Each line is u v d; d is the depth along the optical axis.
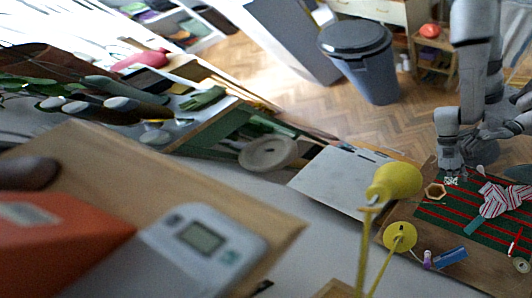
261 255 0.154
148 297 0.129
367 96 1.547
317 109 1.680
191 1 2.008
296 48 1.356
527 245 0.535
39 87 0.557
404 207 0.588
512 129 0.440
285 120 1.556
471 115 0.366
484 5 0.234
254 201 0.190
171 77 0.798
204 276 0.137
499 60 0.540
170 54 1.023
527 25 0.850
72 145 0.212
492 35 0.260
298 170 1.338
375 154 0.718
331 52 1.038
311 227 0.511
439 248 0.532
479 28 0.245
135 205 0.180
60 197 0.176
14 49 0.586
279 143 0.871
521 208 0.585
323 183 0.620
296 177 0.631
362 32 1.075
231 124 0.782
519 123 0.439
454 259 0.482
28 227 0.133
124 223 0.169
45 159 0.196
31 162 0.189
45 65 0.600
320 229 0.520
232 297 0.146
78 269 0.147
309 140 1.371
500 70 0.584
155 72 0.769
